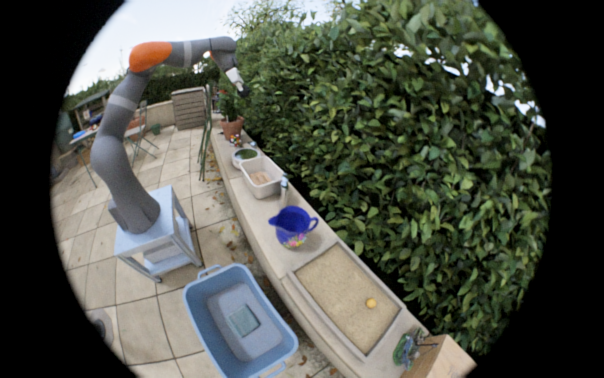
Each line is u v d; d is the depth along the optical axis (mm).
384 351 204
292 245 400
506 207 161
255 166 692
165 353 250
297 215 461
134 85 269
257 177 666
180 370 214
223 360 302
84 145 947
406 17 201
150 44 212
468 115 249
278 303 693
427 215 391
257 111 1247
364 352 203
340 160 739
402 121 393
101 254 422
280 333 548
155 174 1273
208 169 1524
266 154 1708
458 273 356
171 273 637
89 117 825
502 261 136
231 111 855
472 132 265
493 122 181
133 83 264
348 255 437
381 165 634
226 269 615
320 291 341
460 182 309
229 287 695
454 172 329
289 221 483
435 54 225
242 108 1614
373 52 320
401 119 401
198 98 2181
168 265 573
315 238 496
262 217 528
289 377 350
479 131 248
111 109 212
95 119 640
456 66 199
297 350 485
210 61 2484
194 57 404
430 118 325
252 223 499
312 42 515
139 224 415
